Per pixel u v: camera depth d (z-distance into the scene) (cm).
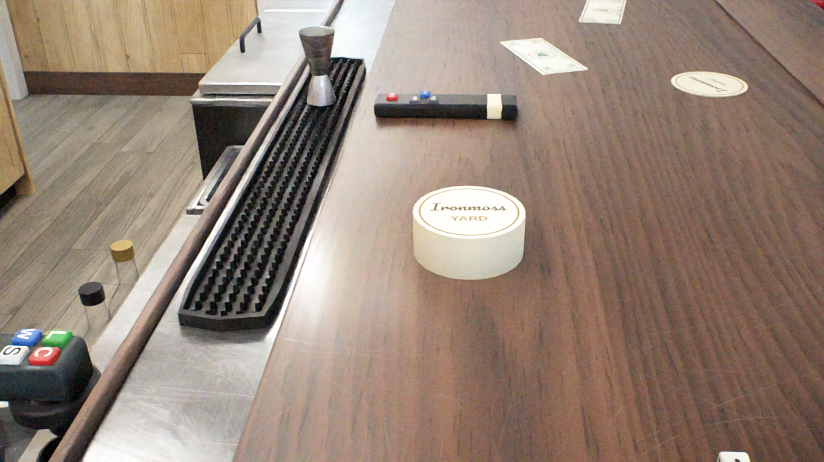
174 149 357.2
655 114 96.4
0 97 295.6
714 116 95.6
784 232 71.6
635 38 123.6
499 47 120.6
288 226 77.5
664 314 61.2
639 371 55.5
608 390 53.8
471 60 115.5
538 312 61.7
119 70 414.0
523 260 68.2
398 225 73.8
